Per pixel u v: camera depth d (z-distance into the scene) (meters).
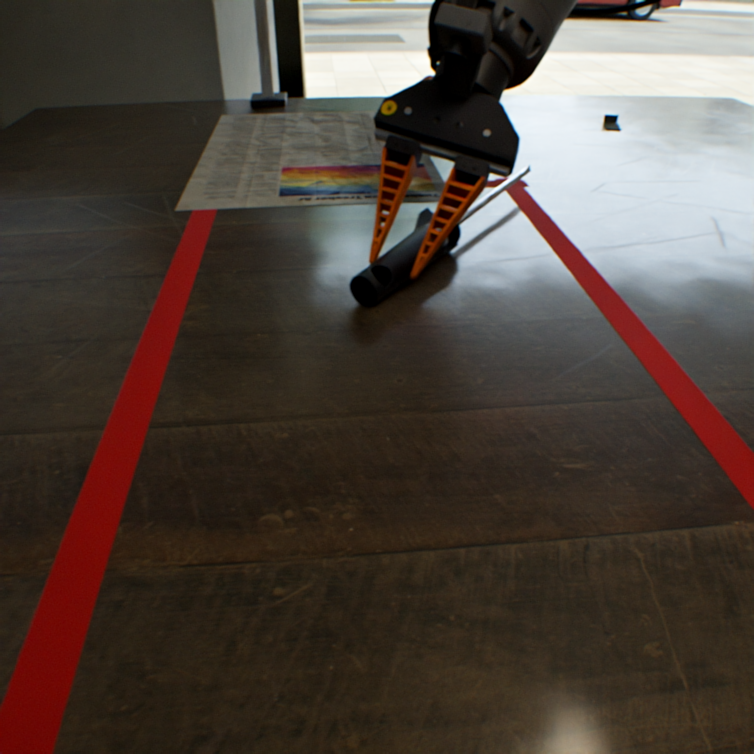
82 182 0.702
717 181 0.716
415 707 0.223
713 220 0.614
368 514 0.299
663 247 0.557
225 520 0.295
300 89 4.373
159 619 0.252
